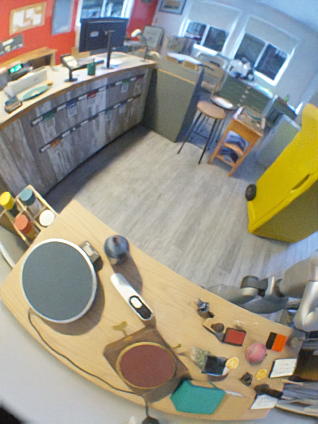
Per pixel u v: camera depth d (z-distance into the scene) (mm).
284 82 2747
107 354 259
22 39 1012
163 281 478
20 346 189
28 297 291
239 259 1527
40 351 240
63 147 1186
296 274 508
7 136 650
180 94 1665
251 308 851
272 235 1692
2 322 207
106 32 834
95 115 1300
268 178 1647
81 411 107
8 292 299
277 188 1464
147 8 2377
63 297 331
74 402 127
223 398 237
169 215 1596
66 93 887
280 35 2027
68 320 303
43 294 314
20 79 643
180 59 1974
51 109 856
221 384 308
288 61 2354
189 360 353
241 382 314
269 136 2282
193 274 1350
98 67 1103
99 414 125
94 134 1462
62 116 989
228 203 1866
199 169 2031
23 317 281
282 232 1615
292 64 2347
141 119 2082
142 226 1468
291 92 2811
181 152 2114
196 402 216
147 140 2079
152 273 483
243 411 189
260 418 197
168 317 421
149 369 252
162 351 286
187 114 1881
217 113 1627
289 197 1231
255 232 1678
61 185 1447
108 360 250
